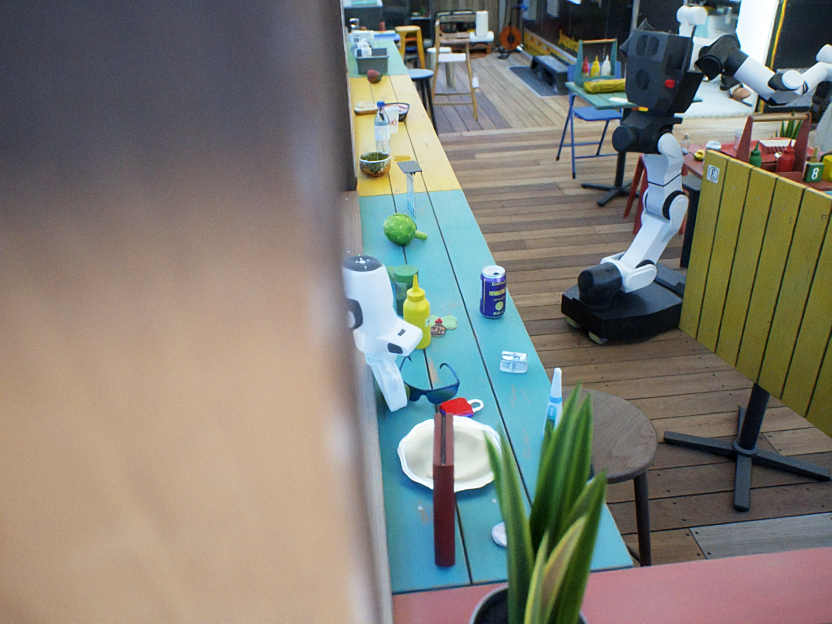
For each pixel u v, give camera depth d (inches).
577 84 187.04
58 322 5.92
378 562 39.74
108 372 6.23
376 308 48.30
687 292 99.16
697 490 96.31
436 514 39.48
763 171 81.28
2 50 4.80
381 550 40.48
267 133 5.28
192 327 6.08
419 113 135.46
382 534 41.52
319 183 5.65
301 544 7.62
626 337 127.02
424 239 82.73
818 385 80.82
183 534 7.36
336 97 86.94
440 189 98.10
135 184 5.38
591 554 27.66
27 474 6.73
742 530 89.92
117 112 5.09
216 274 5.84
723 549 87.40
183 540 7.40
